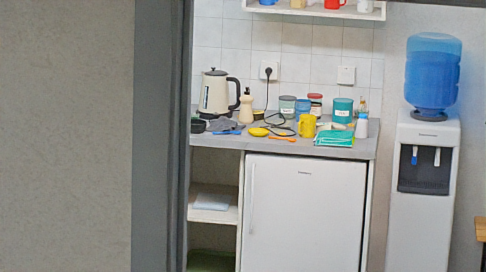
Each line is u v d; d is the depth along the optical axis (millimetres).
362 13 5272
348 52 5561
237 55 5647
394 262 5384
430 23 5477
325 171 5091
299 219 5158
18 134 1926
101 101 1891
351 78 5555
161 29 1837
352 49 5554
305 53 5594
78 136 1910
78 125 1906
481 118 5538
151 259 1925
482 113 5532
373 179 5304
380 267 5780
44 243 1963
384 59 5549
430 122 5282
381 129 5625
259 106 5686
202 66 5686
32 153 1930
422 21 5481
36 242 1965
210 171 5784
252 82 5665
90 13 1861
